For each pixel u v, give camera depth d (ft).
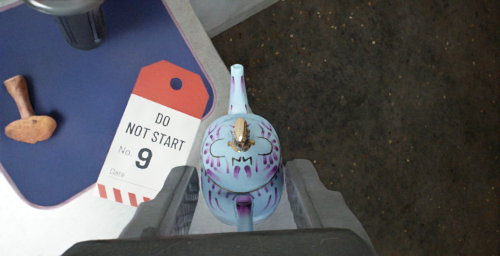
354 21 4.991
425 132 5.360
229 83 1.152
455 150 5.576
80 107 0.978
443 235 5.391
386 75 5.146
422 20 5.470
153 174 1.031
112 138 1.003
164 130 1.049
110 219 1.001
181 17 1.107
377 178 4.987
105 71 1.006
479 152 5.783
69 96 0.969
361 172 4.895
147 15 1.057
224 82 1.146
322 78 4.751
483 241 5.707
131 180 1.009
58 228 0.952
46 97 0.948
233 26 4.325
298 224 0.375
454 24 5.733
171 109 1.060
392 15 5.251
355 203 4.830
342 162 4.793
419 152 5.295
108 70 1.009
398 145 5.156
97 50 1.002
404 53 5.294
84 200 0.980
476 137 5.774
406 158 5.197
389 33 5.210
